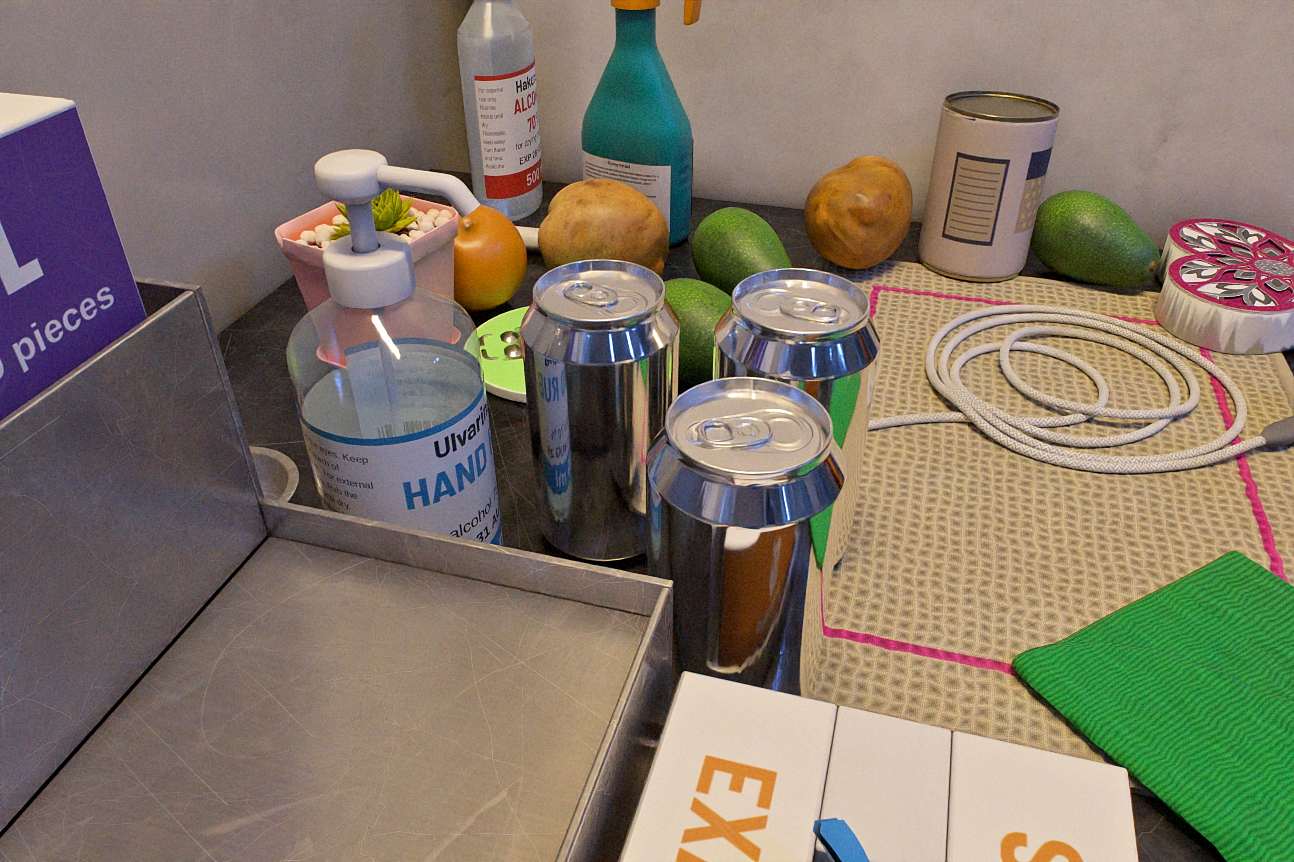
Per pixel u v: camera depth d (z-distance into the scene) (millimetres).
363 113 745
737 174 781
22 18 455
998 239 647
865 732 273
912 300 646
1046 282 667
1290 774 346
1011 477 493
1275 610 413
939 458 506
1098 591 427
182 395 277
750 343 369
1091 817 251
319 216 570
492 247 599
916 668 392
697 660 336
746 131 759
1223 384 559
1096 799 255
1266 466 499
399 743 261
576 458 405
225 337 614
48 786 250
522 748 259
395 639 291
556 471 415
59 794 248
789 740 270
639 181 686
